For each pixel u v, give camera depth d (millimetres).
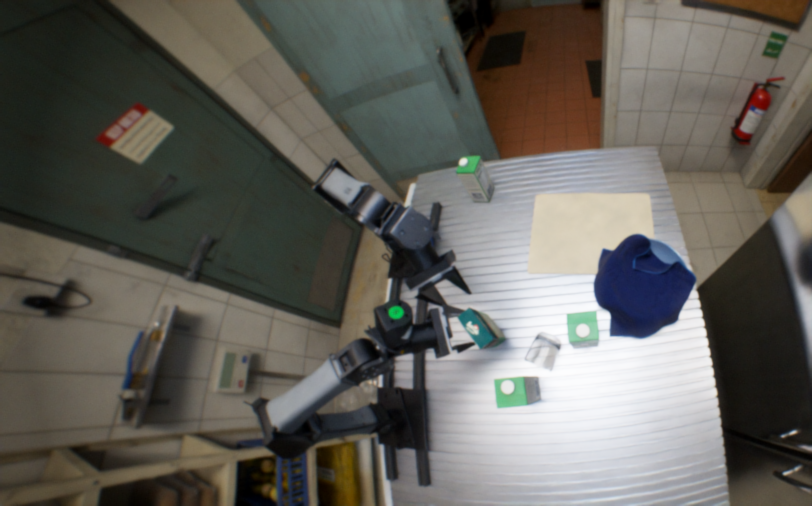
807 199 550
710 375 738
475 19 2888
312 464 754
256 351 850
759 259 790
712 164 2042
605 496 606
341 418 413
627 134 1729
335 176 409
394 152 1492
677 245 903
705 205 1992
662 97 1454
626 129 1687
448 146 1558
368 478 1083
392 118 1252
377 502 1116
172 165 447
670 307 743
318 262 1409
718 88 1377
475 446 652
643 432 689
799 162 1682
